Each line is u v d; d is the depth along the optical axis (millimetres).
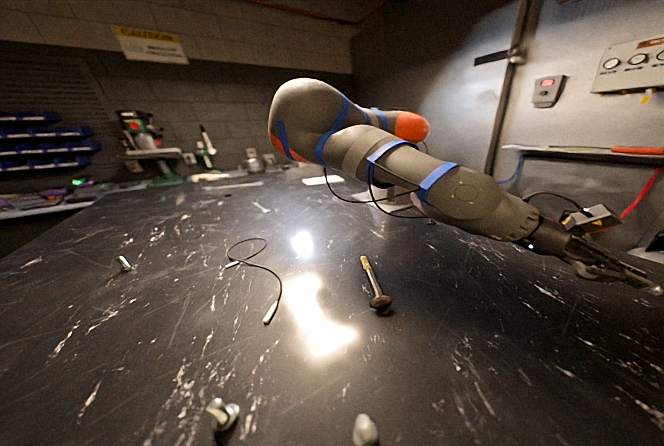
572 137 1156
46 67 1420
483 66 1307
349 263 522
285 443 228
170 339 347
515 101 1311
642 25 875
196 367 305
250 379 288
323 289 442
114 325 376
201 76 1839
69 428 246
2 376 302
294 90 418
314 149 446
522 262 502
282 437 233
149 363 312
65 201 1367
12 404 270
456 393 265
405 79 1811
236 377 290
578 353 305
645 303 381
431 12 1544
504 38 1179
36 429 246
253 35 1916
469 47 1335
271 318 379
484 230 351
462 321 360
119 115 1437
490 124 1383
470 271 479
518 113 1319
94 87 1555
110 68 1568
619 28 922
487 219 336
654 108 917
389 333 344
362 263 499
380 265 510
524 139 1338
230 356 318
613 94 994
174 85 1774
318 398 265
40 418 256
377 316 375
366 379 283
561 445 220
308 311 390
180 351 328
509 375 281
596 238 1213
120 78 1610
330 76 2388
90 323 382
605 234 1177
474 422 239
